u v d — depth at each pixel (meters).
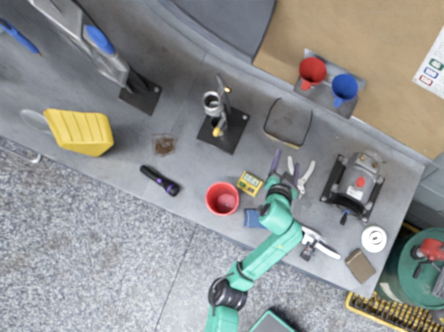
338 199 1.120
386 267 1.703
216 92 0.963
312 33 0.837
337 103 0.916
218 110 0.970
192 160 1.131
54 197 1.806
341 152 1.233
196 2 0.746
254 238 1.199
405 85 0.901
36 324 1.844
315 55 0.916
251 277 0.945
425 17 0.670
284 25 0.850
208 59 1.108
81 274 1.864
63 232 1.826
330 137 1.220
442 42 0.707
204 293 2.021
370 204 1.169
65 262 1.841
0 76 1.027
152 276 1.950
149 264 1.941
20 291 1.818
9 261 1.800
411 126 1.088
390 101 1.002
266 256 0.907
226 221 1.174
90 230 1.852
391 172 1.279
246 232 1.191
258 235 1.201
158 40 1.076
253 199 1.186
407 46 0.758
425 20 0.675
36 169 1.786
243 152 1.164
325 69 0.900
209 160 1.143
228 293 0.937
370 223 1.280
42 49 1.035
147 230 1.920
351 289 1.289
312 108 1.197
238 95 1.140
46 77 1.038
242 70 1.134
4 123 1.030
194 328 2.028
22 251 1.804
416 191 1.656
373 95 1.006
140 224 1.909
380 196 1.279
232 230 1.181
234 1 0.760
